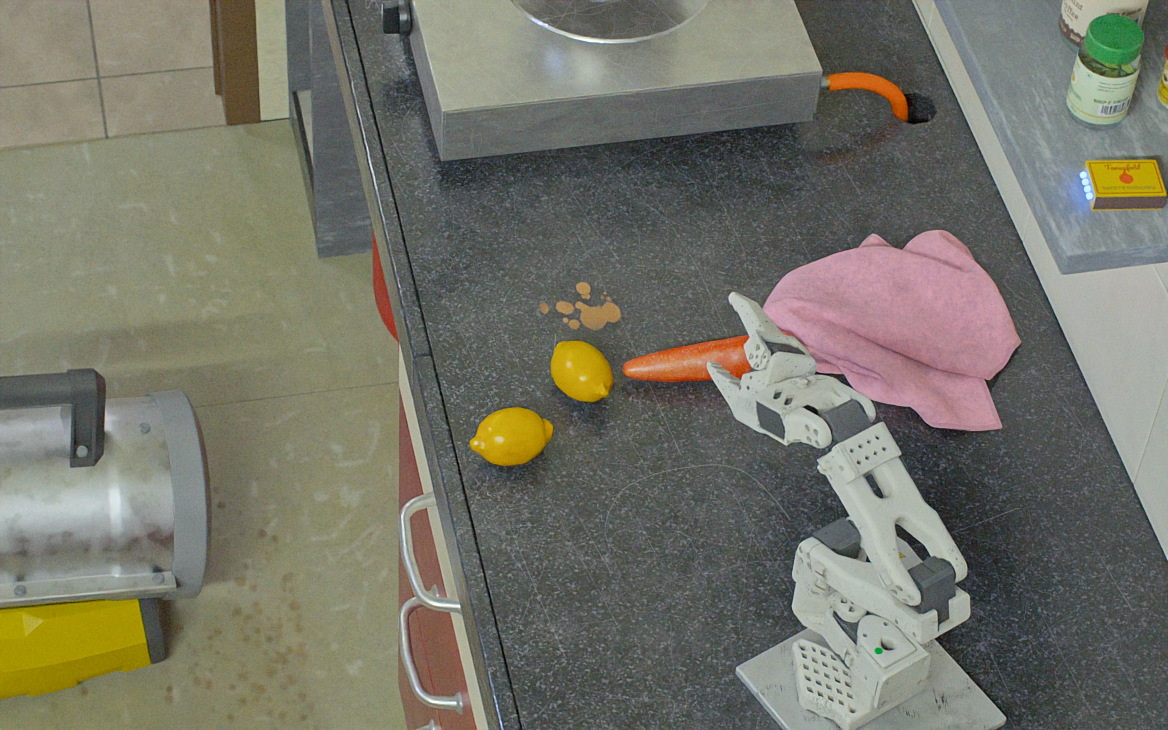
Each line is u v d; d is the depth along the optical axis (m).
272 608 3.193
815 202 2.505
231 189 3.676
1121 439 2.299
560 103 2.463
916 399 2.313
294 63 3.673
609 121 2.493
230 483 3.320
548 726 2.084
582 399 2.292
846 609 2.073
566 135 2.495
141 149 3.720
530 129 2.479
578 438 2.288
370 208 2.532
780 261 2.449
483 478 2.252
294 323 3.511
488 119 2.458
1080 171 1.918
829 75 2.543
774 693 2.107
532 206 2.479
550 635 2.144
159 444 2.932
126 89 3.797
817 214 2.494
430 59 2.484
